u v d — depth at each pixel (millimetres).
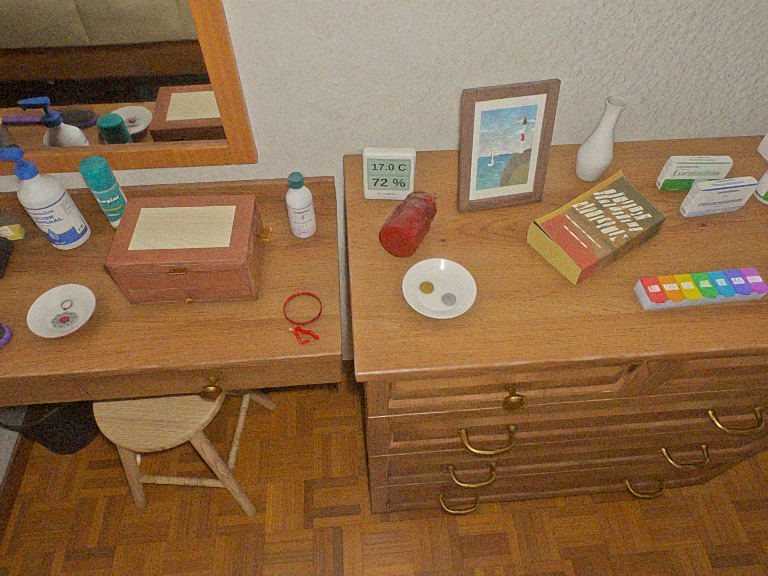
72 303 903
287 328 886
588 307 772
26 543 1389
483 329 748
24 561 1363
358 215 882
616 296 785
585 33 853
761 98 985
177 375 890
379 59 859
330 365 906
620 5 821
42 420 1337
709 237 859
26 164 867
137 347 862
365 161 837
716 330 750
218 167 1008
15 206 1023
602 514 1445
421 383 782
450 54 863
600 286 796
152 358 850
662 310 770
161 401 1160
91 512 1437
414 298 762
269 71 860
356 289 788
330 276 955
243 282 874
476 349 728
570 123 994
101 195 915
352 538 1403
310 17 796
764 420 1029
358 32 821
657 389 861
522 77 908
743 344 736
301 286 940
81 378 871
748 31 874
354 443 1560
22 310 904
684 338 741
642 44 877
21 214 1042
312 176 1045
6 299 917
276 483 1488
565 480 1261
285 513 1440
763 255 836
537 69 898
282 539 1400
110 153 934
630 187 856
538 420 932
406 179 864
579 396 858
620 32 857
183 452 1539
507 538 1407
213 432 1576
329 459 1530
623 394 866
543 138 829
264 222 1035
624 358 729
